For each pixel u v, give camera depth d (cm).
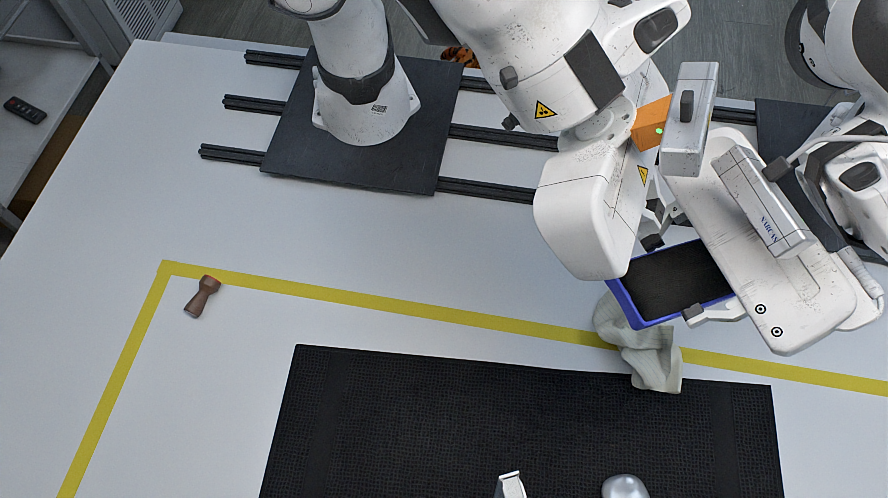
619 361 86.4
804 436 81.0
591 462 79.7
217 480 79.6
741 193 46.1
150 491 79.1
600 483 78.4
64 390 85.8
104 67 171.2
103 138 107.8
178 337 89.4
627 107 44.4
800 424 81.8
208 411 84.0
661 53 226.6
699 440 80.8
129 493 79.0
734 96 215.9
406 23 236.8
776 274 48.8
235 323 90.3
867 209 41.8
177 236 97.7
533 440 81.1
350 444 81.3
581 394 84.0
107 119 109.9
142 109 110.9
